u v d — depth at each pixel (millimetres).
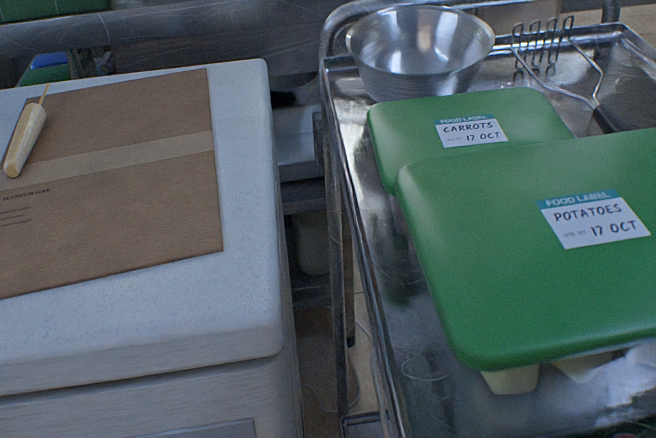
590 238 360
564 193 396
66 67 1811
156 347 544
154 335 538
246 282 573
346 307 1532
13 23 1016
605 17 819
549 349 303
